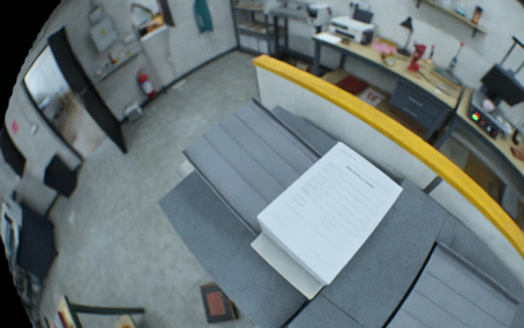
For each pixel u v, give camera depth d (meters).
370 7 1.577
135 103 2.180
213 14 2.283
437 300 0.442
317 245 0.419
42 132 1.073
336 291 0.489
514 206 1.425
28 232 0.780
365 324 0.444
